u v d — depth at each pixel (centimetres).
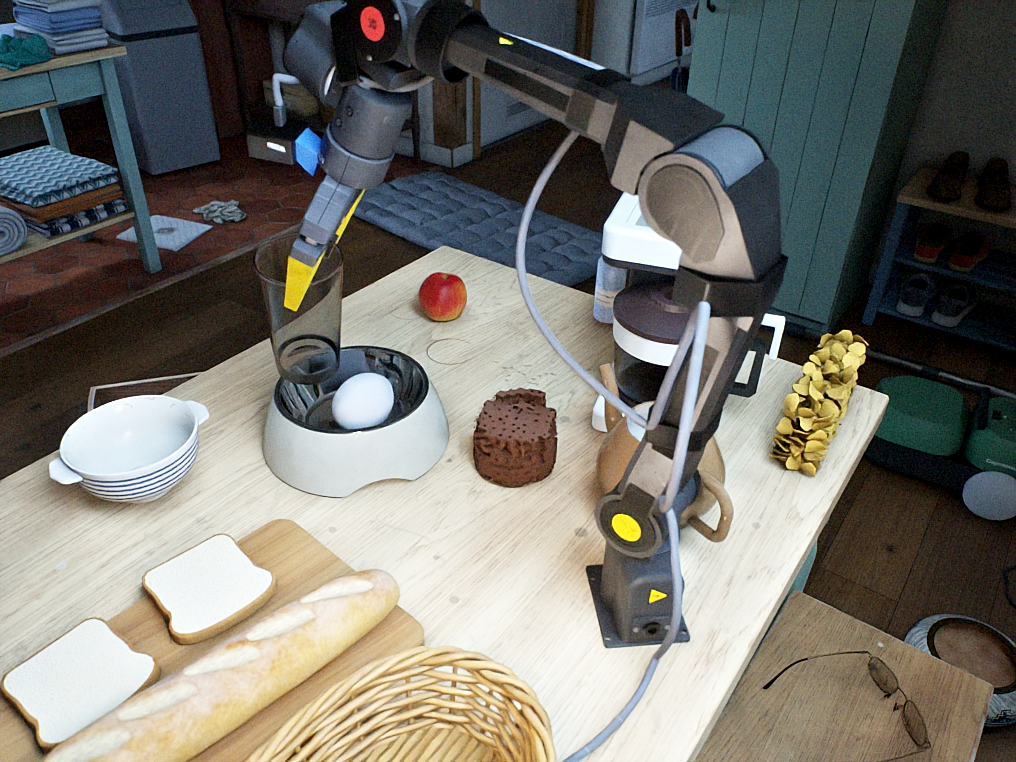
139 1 342.8
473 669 61.4
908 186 250.8
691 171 49.1
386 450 86.2
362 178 69.1
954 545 185.9
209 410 99.5
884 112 221.5
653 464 63.2
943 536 188.2
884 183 256.0
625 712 65.3
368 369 99.1
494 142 423.0
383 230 327.3
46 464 90.5
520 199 357.6
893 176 265.6
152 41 346.4
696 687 68.2
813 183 241.6
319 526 83.2
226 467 90.6
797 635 109.3
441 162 391.1
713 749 95.4
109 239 316.0
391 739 63.1
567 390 104.4
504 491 88.2
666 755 63.0
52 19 235.6
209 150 384.6
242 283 287.1
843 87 224.8
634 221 91.9
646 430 61.6
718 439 96.4
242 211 335.4
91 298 276.2
